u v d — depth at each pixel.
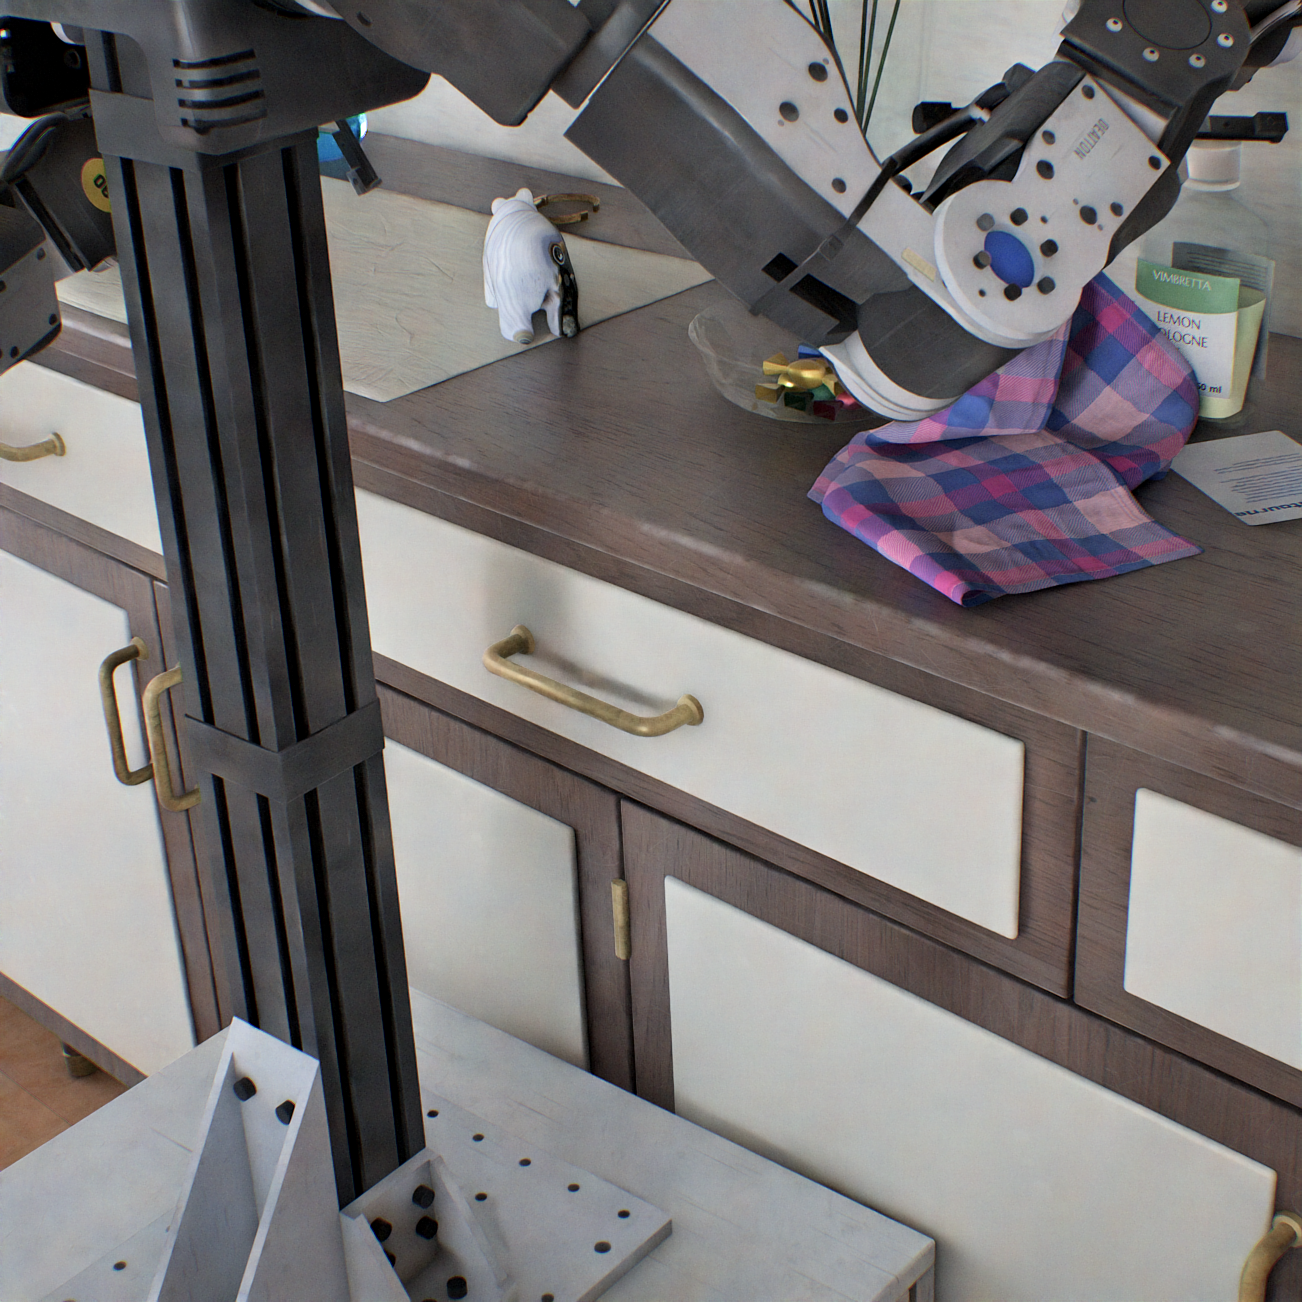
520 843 1.325
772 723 1.129
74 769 1.715
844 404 1.223
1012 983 1.079
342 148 1.231
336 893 1.030
